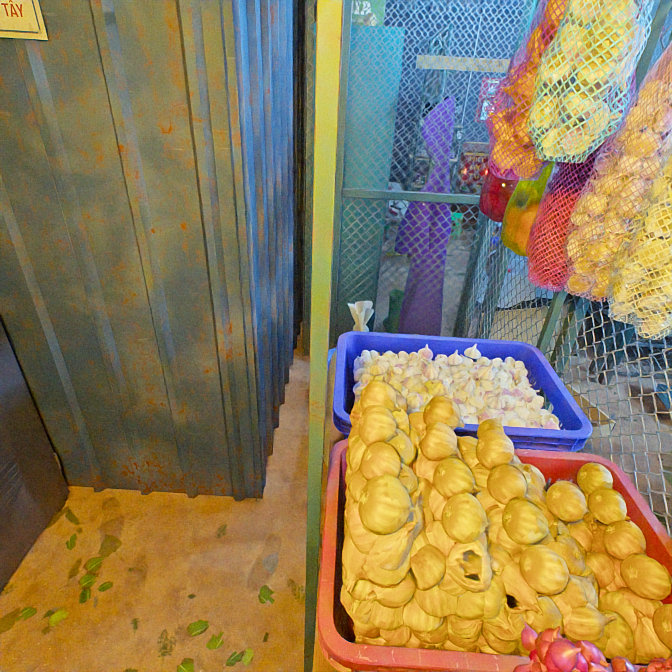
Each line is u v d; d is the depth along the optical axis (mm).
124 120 1075
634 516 810
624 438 2286
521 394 1129
